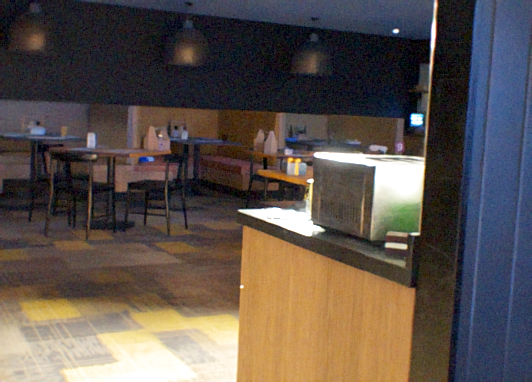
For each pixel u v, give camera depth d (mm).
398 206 1646
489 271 1368
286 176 5014
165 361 3362
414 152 12194
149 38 10663
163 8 10519
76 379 3092
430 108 1377
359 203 1661
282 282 1891
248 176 9446
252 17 11048
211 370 3276
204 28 11047
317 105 12131
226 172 9880
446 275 1337
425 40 12817
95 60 10330
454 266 1318
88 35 10247
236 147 10617
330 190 1770
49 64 10041
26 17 8693
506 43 1326
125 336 3691
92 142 6865
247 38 11400
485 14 1295
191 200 9083
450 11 1328
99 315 4030
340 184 1731
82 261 5353
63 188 6236
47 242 5992
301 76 11928
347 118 11620
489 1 1296
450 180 1328
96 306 4203
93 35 10279
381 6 9266
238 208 8575
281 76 11755
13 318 3897
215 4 9838
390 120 10628
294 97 11909
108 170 6886
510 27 1327
